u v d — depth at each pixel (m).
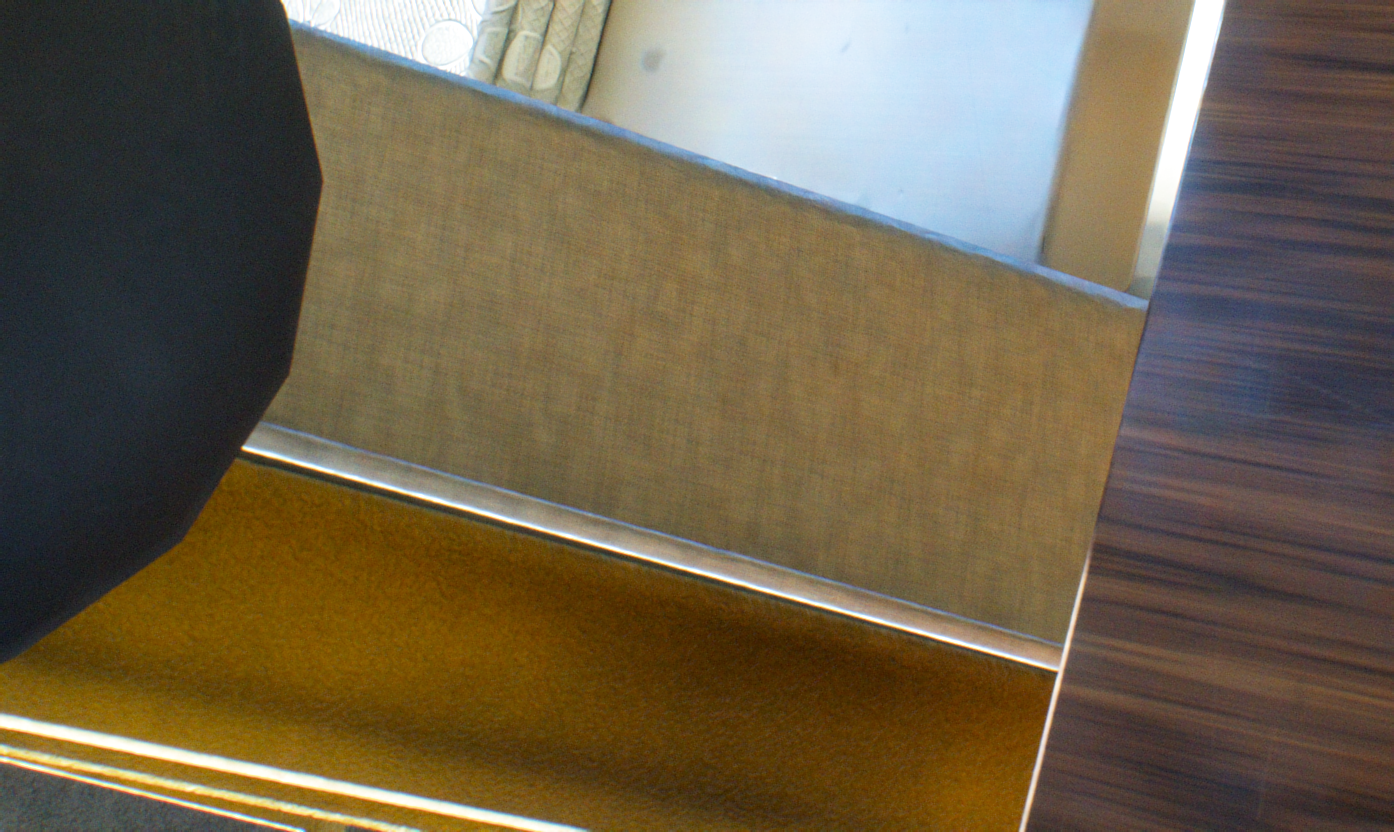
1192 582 0.414
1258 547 0.409
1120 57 0.698
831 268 0.608
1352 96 0.419
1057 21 0.701
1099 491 0.636
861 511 0.604
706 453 0.587
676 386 0.585
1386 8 0.419
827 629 0.532
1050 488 0.630
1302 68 0.426
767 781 0.548
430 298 0.559
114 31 0.073
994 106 0.706
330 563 0.492
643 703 0.528
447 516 0.498
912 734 0.552
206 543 0.482
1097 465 0.637
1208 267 0.427
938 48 0.723
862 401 0.608
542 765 0.530
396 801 0.534
